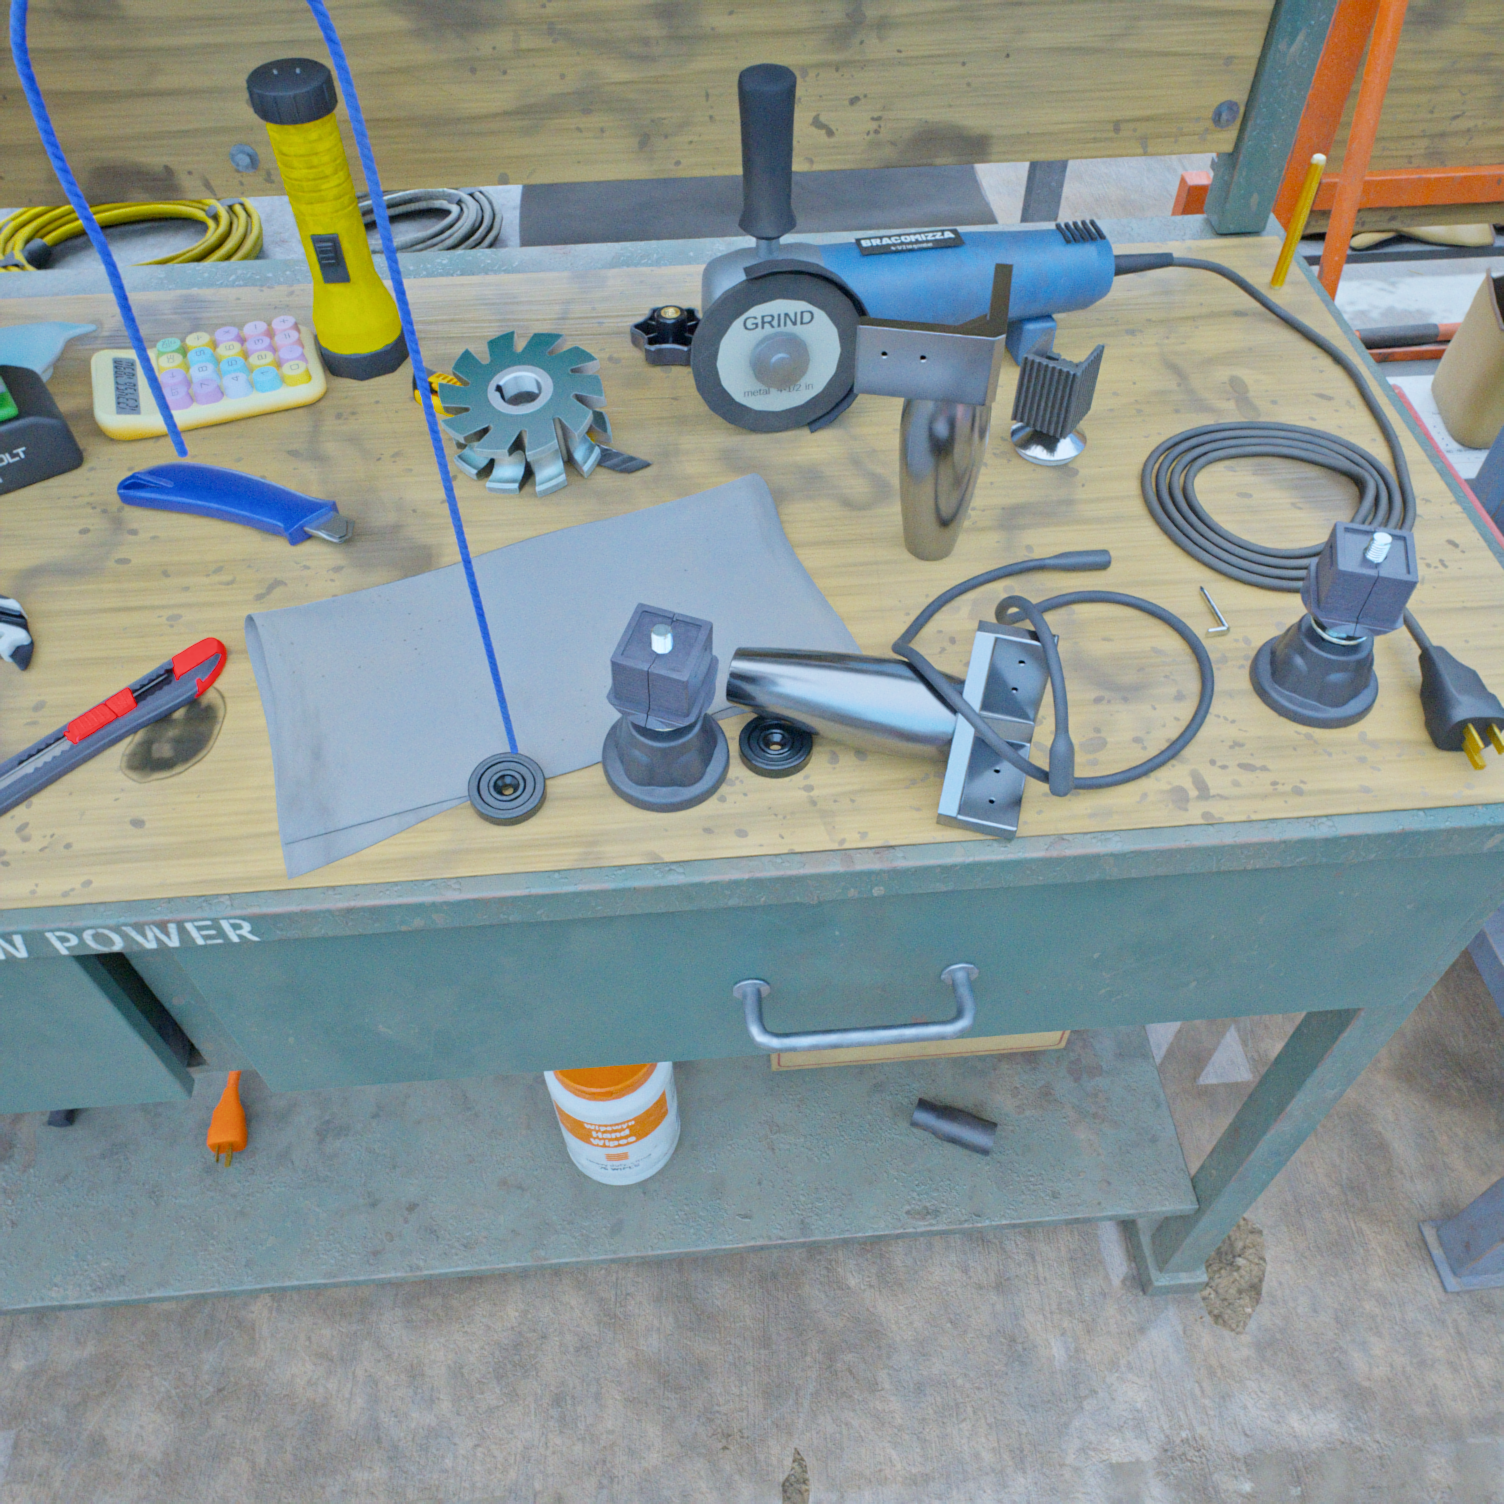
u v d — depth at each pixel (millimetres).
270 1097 1255
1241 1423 1251
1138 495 799
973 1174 1200
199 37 846
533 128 909
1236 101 935
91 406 868
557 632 721
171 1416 1262
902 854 626
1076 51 899
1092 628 724
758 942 678
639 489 807
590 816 640
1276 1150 1052
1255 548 758
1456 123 1535
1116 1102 1245
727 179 1610
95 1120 1241
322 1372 1287
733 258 810
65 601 744
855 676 632
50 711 689
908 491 721
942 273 820
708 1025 747
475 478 810
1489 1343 1296
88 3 825
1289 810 640
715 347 785
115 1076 736
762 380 800
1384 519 783
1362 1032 886
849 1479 1222
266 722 681
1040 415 789
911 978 723
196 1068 787
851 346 802
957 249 823
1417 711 682
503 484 798
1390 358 2275
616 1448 1241
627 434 844
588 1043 752
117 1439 1249
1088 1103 1245
